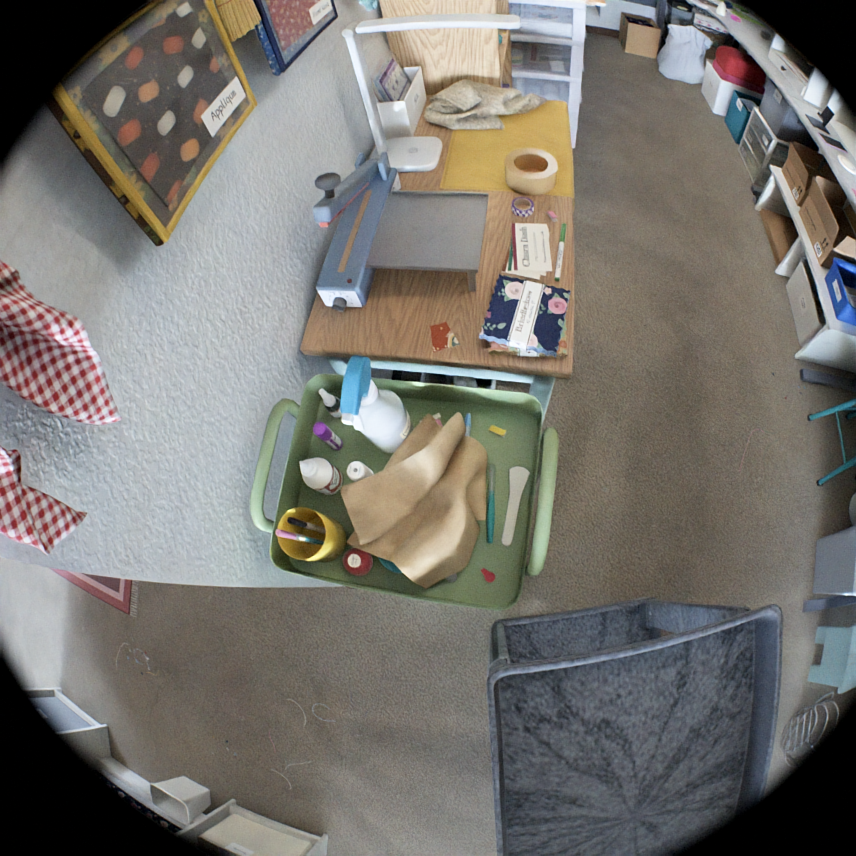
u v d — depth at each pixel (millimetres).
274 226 680
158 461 481
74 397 285
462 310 802
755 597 1205
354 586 650
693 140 1959
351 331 811
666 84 2195
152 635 1357
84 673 1291
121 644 1344
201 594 1407
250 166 570
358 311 824
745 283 1614
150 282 429
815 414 1338
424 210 811
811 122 1024
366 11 771
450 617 1323
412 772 1135
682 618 816
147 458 460
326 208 651
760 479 1344
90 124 228
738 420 1427
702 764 470
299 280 805
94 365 304
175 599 1405
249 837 879
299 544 722
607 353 1566
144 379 445
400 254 778
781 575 1212
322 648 1317
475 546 716
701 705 516
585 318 1622
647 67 2288
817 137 1001
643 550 1326
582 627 1107
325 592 1383
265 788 1118
